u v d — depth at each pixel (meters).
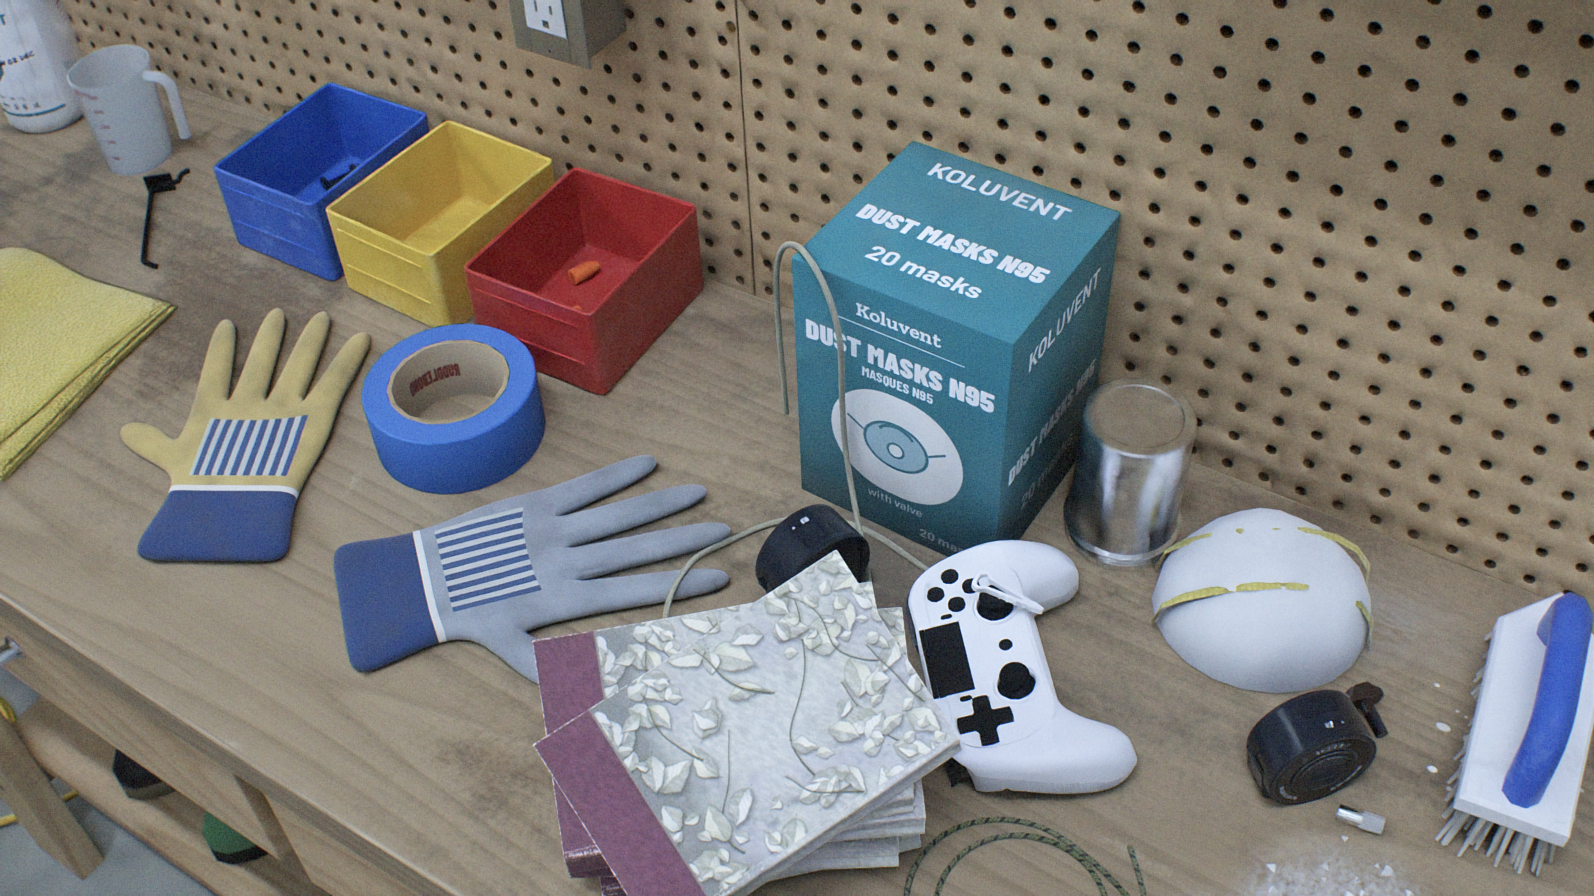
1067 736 0.795
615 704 0.705
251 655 0.908
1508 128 0.744
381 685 0.890
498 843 0.813
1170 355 0.963
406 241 1.186
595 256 1.164
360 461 1.021
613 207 1.129
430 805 0.831
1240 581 0.857
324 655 0.906
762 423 1.034
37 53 1.275
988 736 0.800
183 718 0.876
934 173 0.908
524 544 0.946
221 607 0.935
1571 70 0.707
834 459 0.949
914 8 0.901
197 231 1.213
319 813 0.836
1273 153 0.830
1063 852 0.798
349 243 1.108
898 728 0.713
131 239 1.210
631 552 0.940
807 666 0.717
